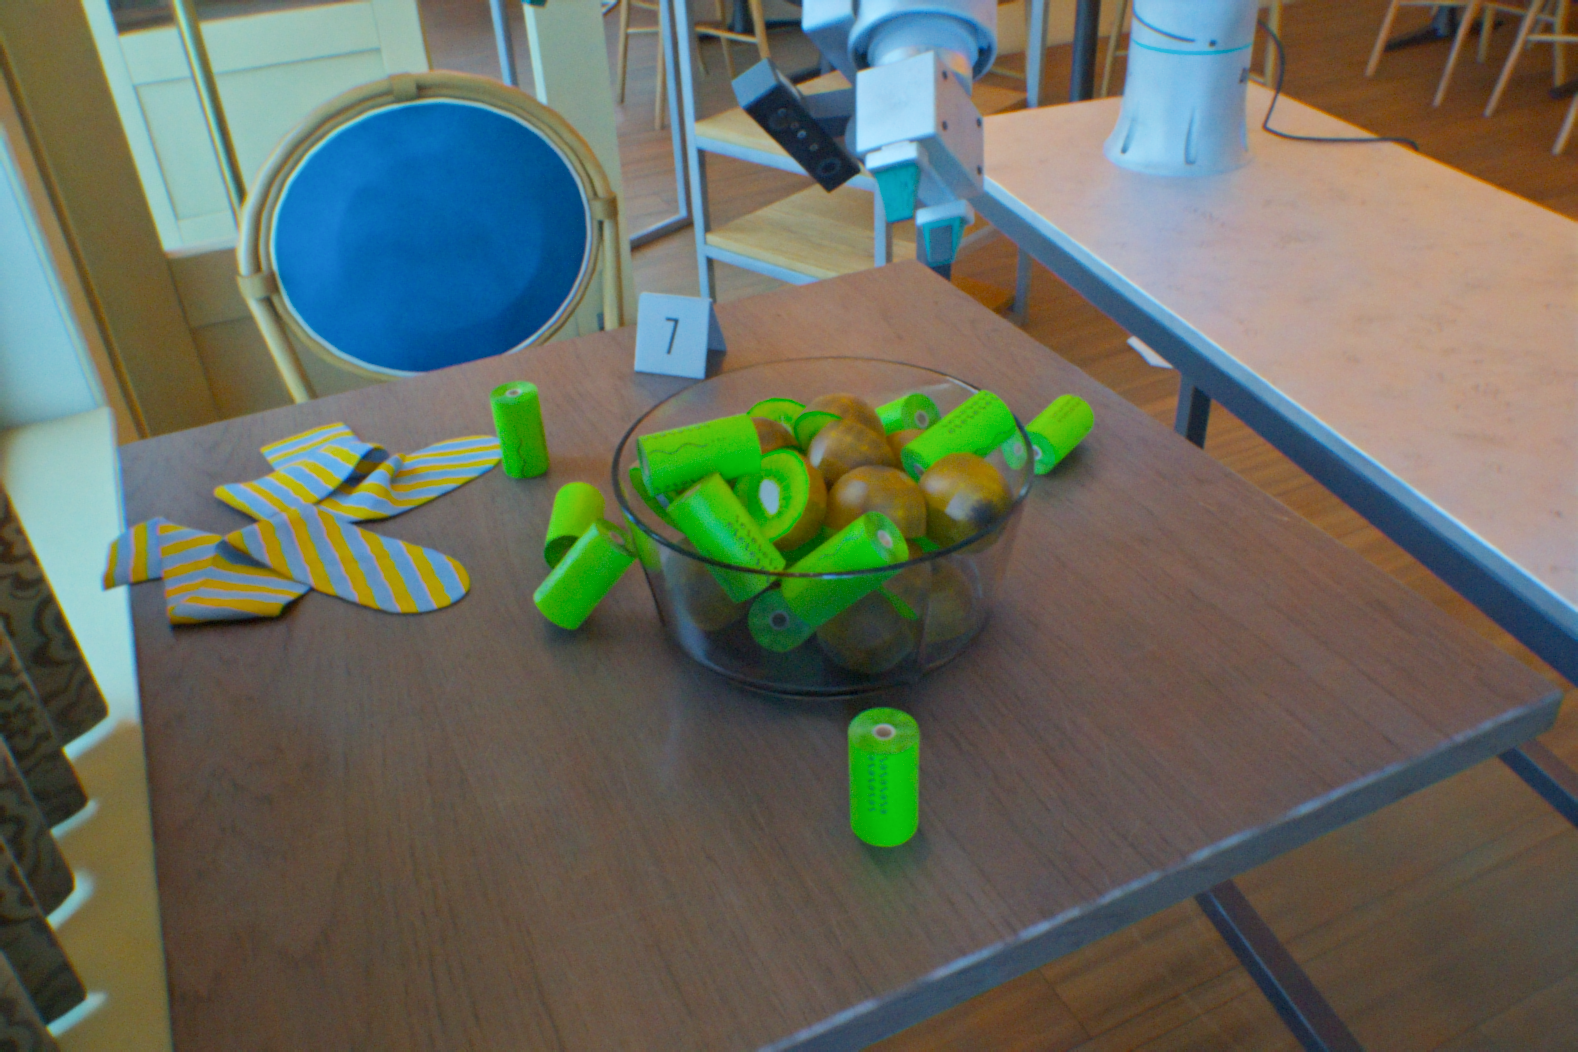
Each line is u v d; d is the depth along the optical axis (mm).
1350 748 673
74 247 1534
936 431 742
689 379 1043
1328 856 1557
